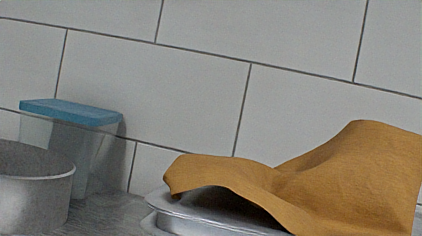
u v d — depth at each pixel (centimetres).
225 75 88.0
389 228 57.1
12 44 95.2
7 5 95.1
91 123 78.6
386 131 60.0
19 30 94.8
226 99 88.1
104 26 91.5
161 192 57.5
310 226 53.3
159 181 91.1
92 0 91.7
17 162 79.8
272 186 62.4
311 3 84.6
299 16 85.1
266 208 51.5
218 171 55.4
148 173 91.4
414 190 57.5
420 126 82.3
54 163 77.7
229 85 87.9
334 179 58.3
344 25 83.8
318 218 59.0
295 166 68.1
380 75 83.2
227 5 87.3
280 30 85.8
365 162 58.3
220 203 59.9
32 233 63.5
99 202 82.6
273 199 53.1
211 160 58.2
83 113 81.5
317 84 85.2
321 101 85.2
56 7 93.1
